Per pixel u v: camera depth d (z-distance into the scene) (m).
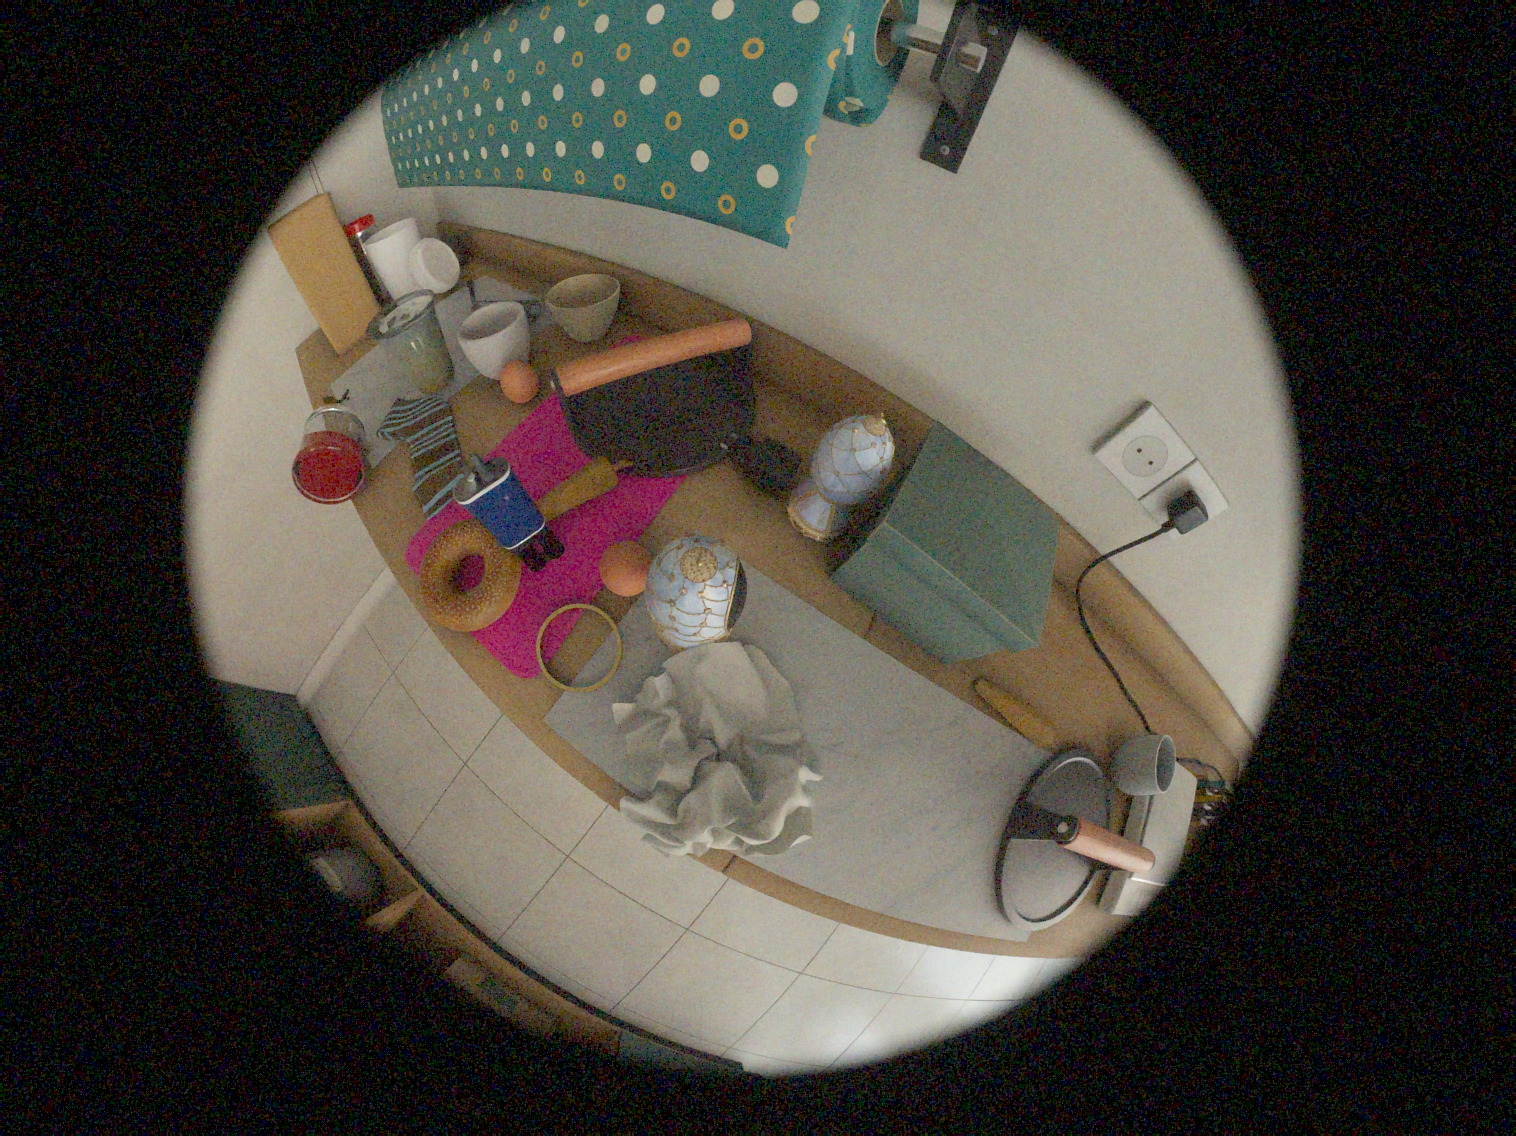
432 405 0.354
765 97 0.104
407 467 0.316
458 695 0.901
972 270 0.233
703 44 0.087
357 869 0.380
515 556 0.272
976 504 0.250
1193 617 0.257
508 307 0.360
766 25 0.072
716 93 0.109
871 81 0.101
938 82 0.080
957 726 0.277
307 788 0.407
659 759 0.235
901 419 0.373
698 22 0.077
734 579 0.192
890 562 0.256
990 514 0.248
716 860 0.205
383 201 0.390
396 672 0.871
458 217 0.513
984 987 0.494
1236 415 0.129
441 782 0.746
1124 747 0.248
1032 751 0.267
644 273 0.434
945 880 0.201
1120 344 0.187
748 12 0.068
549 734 0.233
